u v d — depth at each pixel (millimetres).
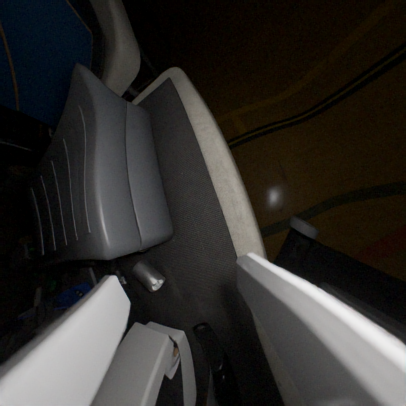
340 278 515
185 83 197
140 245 152
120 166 146
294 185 758
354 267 498
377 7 610
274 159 802
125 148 160
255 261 61
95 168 116
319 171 667
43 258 253
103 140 125
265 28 756
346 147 602
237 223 175
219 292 182
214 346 164
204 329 171
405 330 409
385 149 568
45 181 228
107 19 279
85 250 142
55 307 375
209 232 185
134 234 142
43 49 313
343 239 619
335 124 617
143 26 1231
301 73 674
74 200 154
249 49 790
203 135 188
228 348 178
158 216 182
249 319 163
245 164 880
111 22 275
